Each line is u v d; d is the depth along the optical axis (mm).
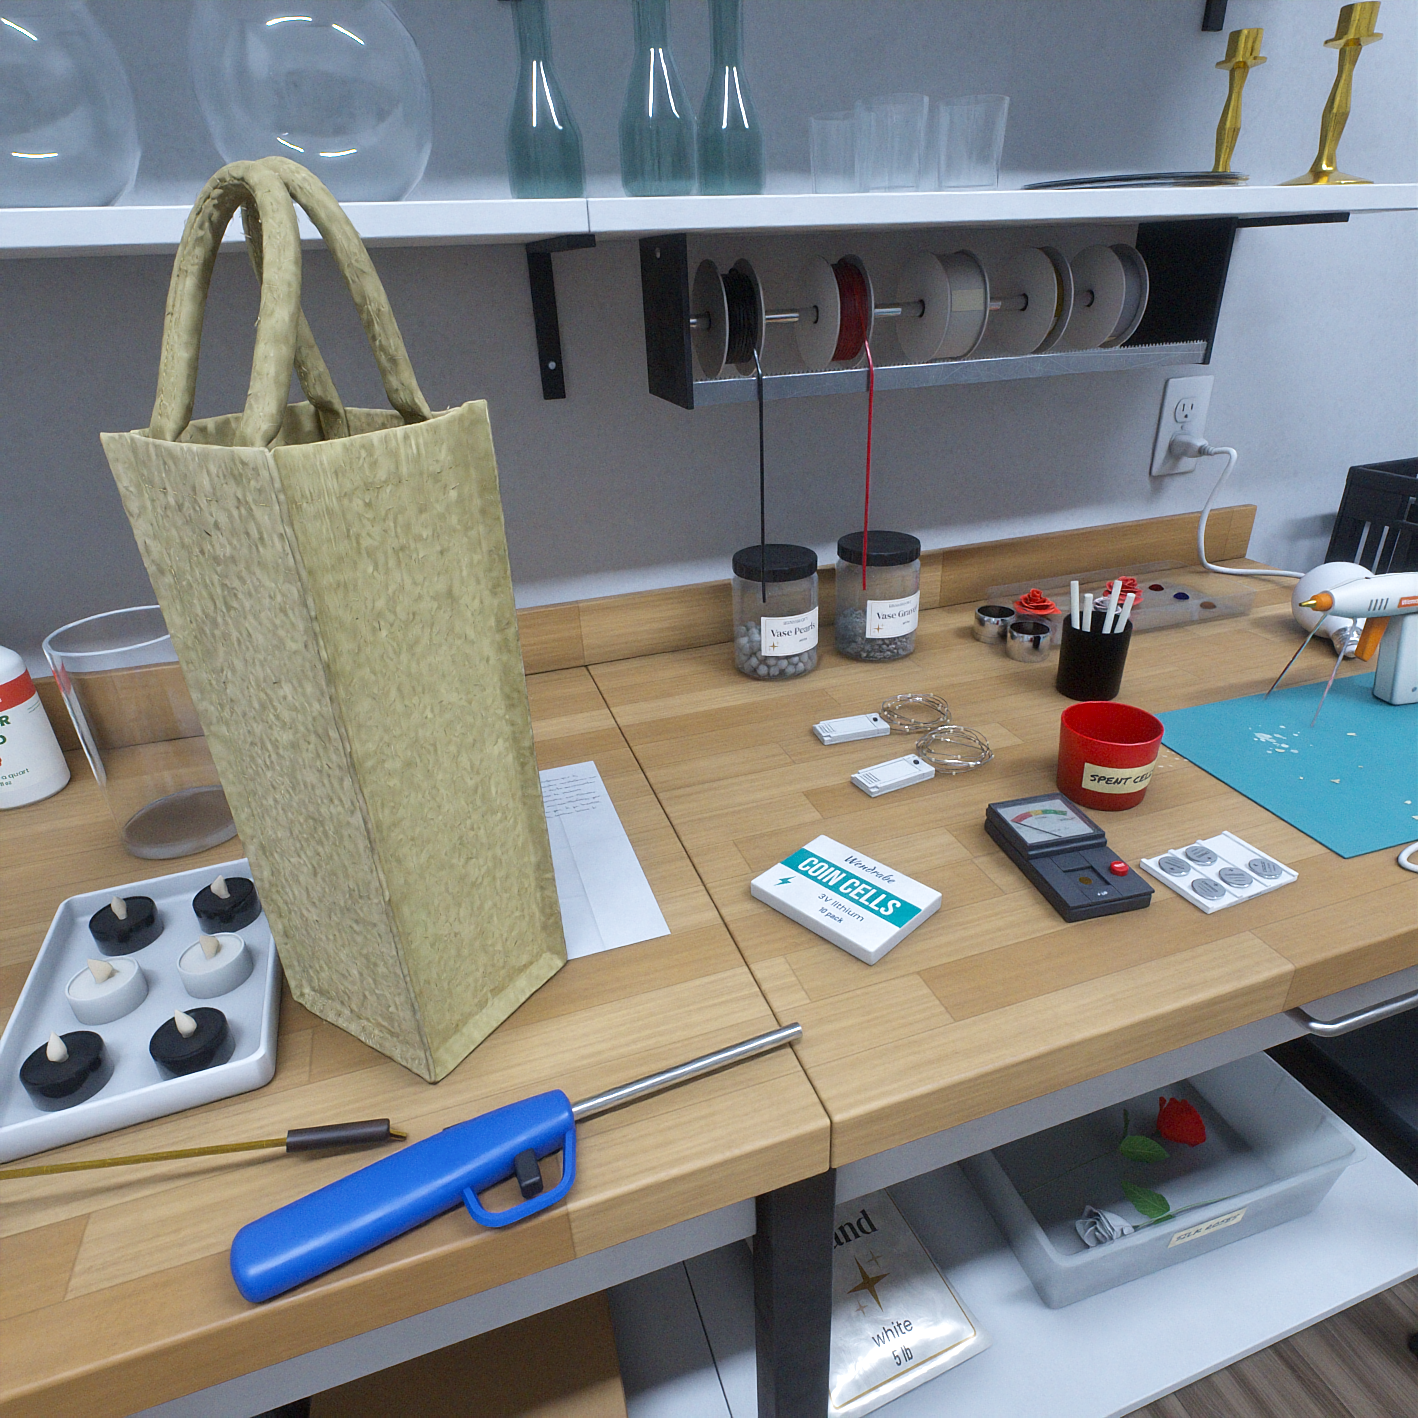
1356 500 1138
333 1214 384
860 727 791
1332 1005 651
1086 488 1091
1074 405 1037
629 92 764
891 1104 452
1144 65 899
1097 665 817
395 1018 468
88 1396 358
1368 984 656
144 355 730
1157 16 884
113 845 681
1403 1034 1349
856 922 554
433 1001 463
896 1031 491
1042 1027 490
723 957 548
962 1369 952
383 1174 400
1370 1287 1012
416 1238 395
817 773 739
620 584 946
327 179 721
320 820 423
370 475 361
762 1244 549
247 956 541
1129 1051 503
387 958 444
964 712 828
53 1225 407
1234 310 1055
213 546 372
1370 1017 602
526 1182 401
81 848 678
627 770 754
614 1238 424
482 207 567
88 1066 461
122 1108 445
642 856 644
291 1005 524
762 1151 433
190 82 670
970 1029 490
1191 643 952
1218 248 823
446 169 745
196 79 670
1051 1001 507
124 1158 399
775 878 596
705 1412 924
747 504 955
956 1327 948
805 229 701
